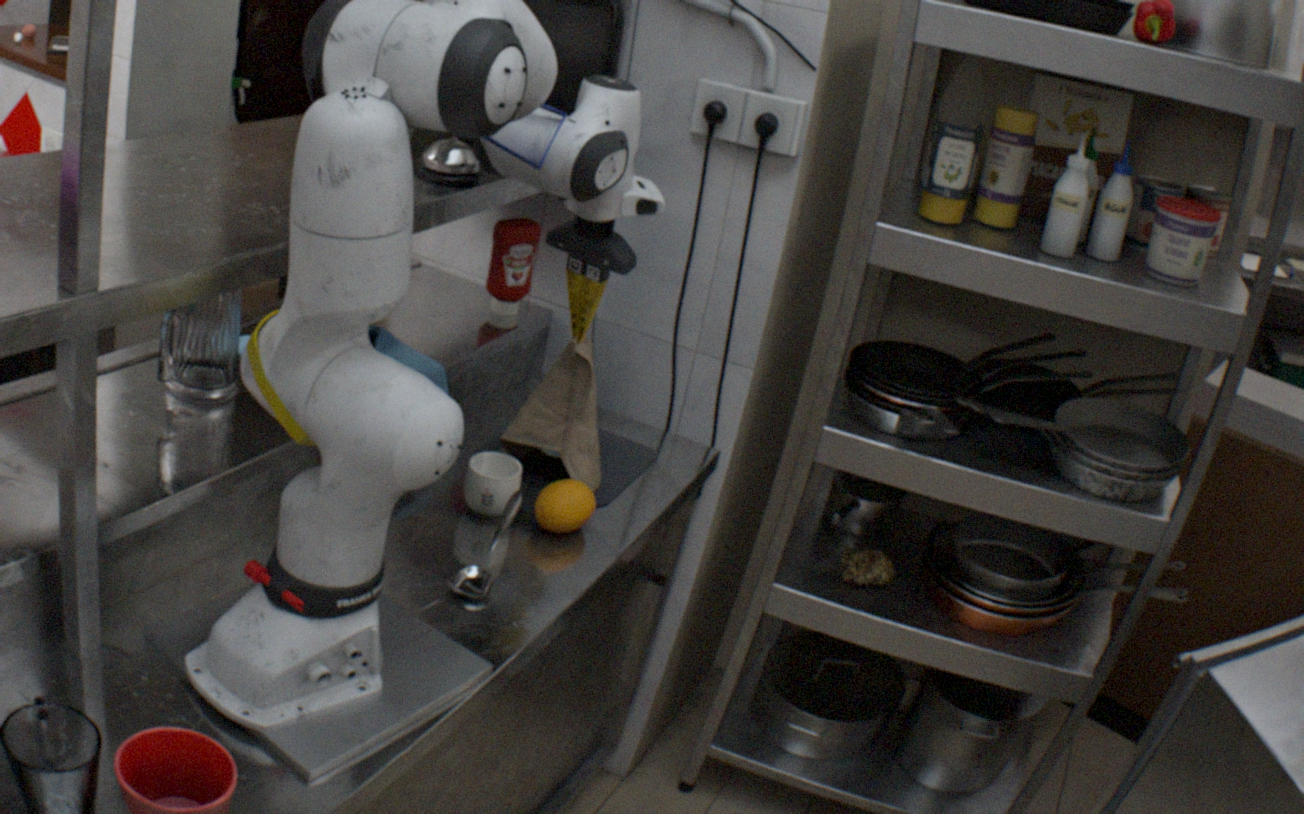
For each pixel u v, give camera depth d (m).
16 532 0.995
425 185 1.429
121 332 2.654
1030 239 1.571
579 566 1.293
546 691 1.379
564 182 1.265
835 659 1.825
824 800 1.733
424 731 0.949
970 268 1.500
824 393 1.642
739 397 1.699
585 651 1.483
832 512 1.721
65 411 0.931
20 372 2.269
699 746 1.769
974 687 1.607
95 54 0.881
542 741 1.440
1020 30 1.446
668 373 1.774
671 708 1.980
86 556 0.960
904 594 1.646
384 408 0.910
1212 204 1.497
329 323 0.923
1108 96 1.640
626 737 1.831
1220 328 1.251
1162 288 1.340
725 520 1.823
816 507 1.970
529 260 1.833
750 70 1.674
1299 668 0.889
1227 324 1.244
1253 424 1.674
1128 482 1.333
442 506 1.411
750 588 2.191
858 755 1.698
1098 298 1.376
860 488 1.882
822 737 1.688
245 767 0.857
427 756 1.023
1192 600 1.703
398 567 1.251
